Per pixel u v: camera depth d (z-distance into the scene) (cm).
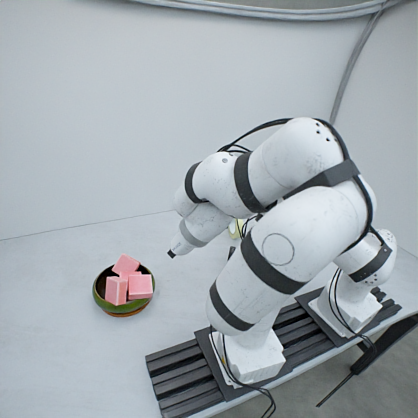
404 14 96.0
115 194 104.2
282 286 25.9
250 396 57.8
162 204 115.7
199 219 47.9
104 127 88.0
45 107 77.3
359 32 102.3
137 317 72.9
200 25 79.4
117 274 82.3
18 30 66.0
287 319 69.9
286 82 102.9
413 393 129.2
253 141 114.3
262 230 25.5
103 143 91.0
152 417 53.1
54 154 86.9
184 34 79.4
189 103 94.0
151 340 67.5
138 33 74.8
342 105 116.1
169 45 79.9
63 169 91.0
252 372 50.9
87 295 78.3
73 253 93.0
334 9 91.4
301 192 27.1
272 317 47.1
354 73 107.9
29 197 92.0
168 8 73.8
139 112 89.4
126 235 102.8
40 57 69.6
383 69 99.2
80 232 103.0
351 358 140.5
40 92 74.4
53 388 56.2
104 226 107.0
